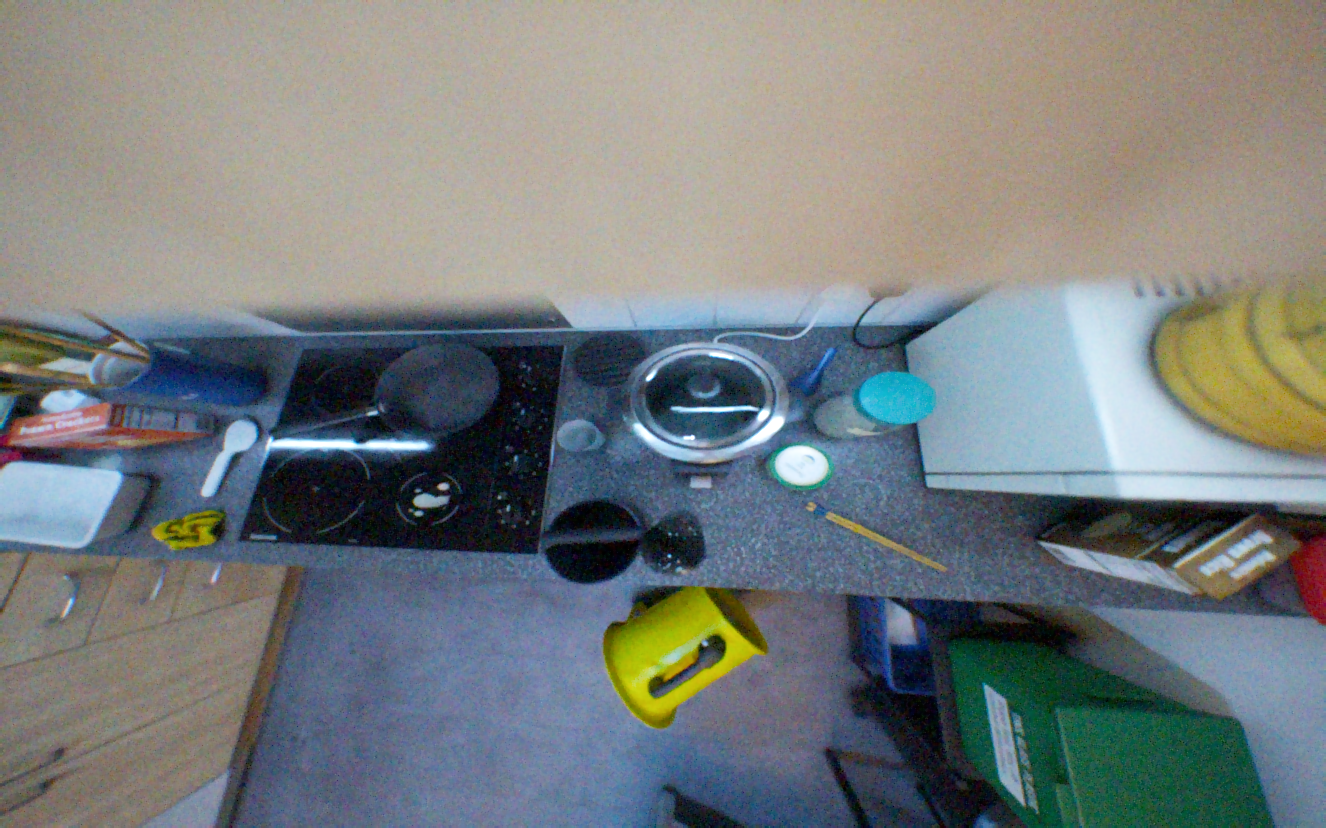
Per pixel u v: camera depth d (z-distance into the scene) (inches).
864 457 21.73
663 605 43.35
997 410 15.66
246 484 25.04
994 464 15.78
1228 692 22.17
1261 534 13.97
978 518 20.27
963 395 17.68
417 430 23.59
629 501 22.31
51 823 34.74
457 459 23.85
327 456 24.79
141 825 40.50
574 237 2.24
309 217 2.11
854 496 21.19
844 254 2.35
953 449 18.31
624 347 24.60
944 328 19.12
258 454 25.59
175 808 43.06
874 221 2.04
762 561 20.69
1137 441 11.32
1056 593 18.97
